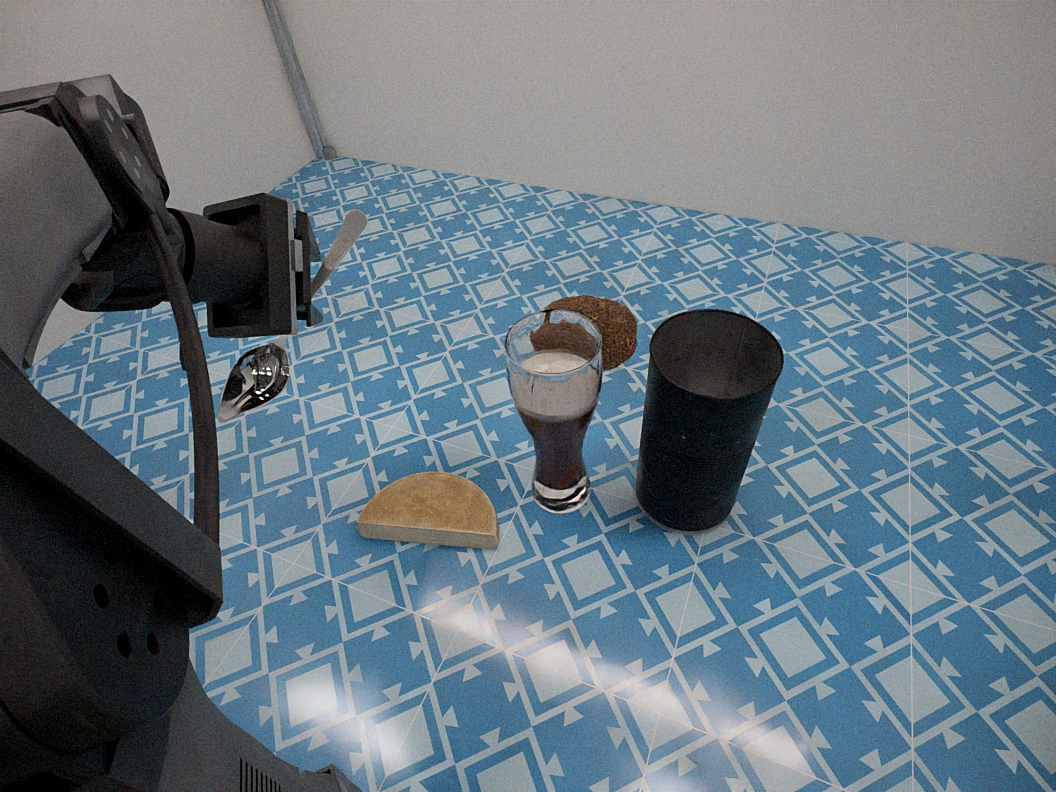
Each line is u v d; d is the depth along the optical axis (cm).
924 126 75.9
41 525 12.8
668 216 95.5
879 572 53.2
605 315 75.5
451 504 57.3
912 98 74.3
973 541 54.7
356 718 47.4
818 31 73.2
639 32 80.9
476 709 47.3
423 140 106.9
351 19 95.7
